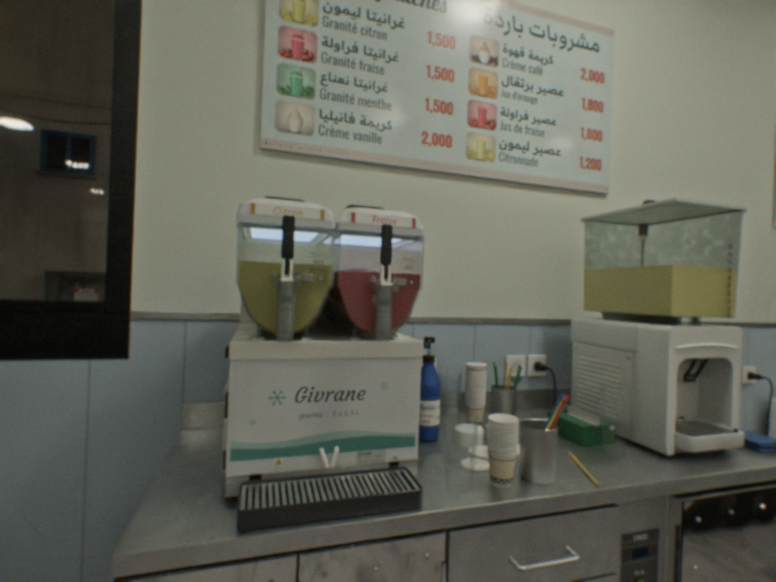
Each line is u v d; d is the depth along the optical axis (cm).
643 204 130.7
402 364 98.7
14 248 599.1
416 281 99.4
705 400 136.3
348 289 95.7
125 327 128.5
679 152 196.3
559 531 97.0
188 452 113.7
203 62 134.4
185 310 133.5
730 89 206.0
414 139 154.6
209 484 95.8
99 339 126.4
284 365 90.6
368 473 95.5
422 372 130.3
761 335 214.3
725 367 130.7
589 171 178.6
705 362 127.3
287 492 90.7
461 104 160.2
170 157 131.8
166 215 131.6
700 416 137.6
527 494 96.5
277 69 139.7
